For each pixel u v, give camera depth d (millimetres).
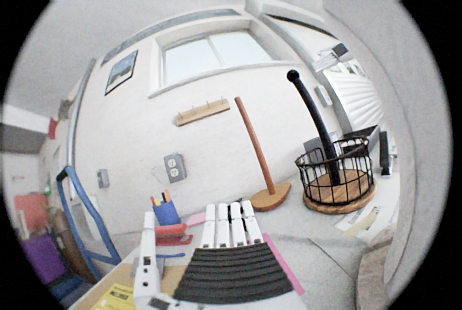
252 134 339
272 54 734
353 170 163
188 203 416
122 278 63
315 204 164
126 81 509
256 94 500
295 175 421
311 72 561
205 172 439
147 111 473
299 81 197
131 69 519
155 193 415
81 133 439
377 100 569
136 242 359
